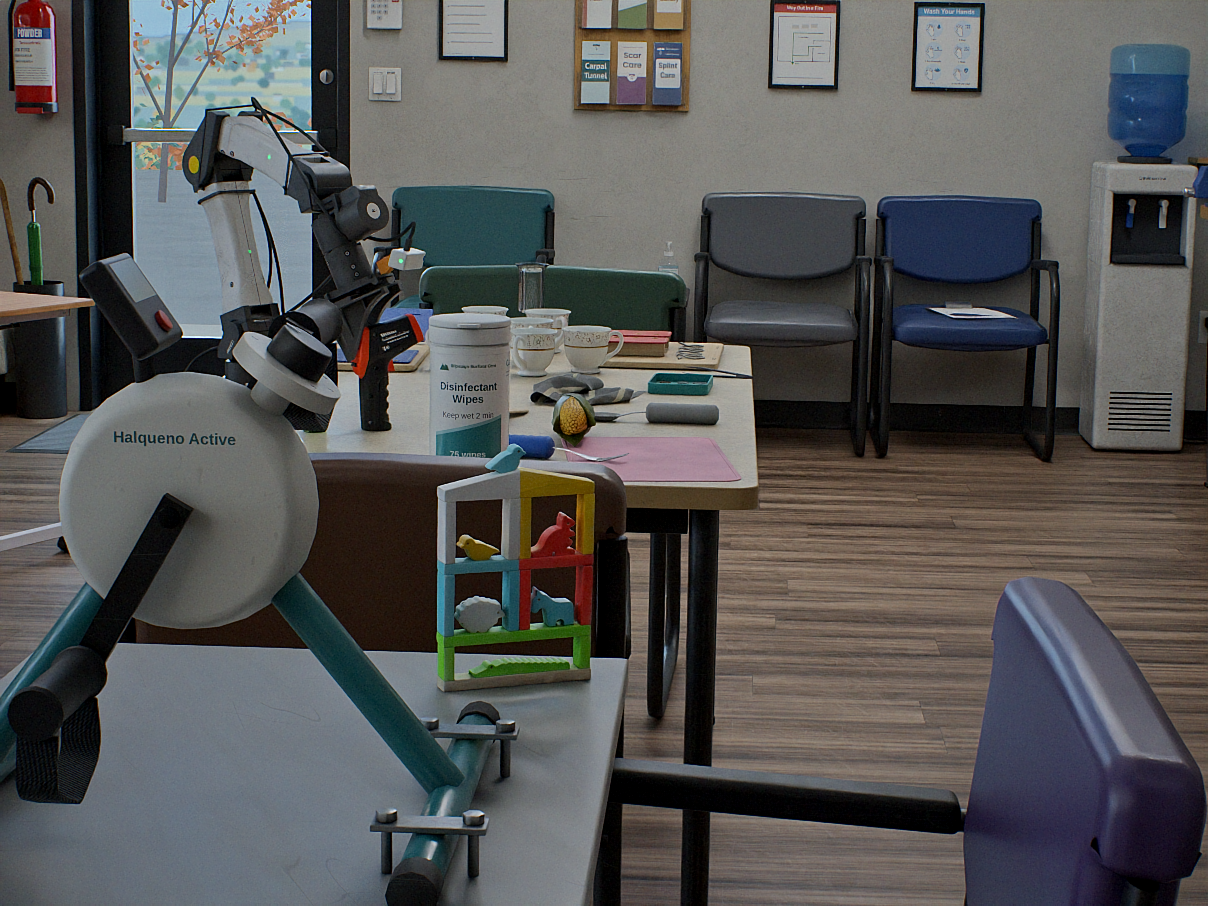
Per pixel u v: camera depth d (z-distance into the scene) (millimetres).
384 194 7992
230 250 3387
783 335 7364
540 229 7869
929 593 5536
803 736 4330
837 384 8022
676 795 1979
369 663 1627
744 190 7923
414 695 1976
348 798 1696
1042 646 1721
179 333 1622
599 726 1893
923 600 5461
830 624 5210
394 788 1721
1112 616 5329
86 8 7963
